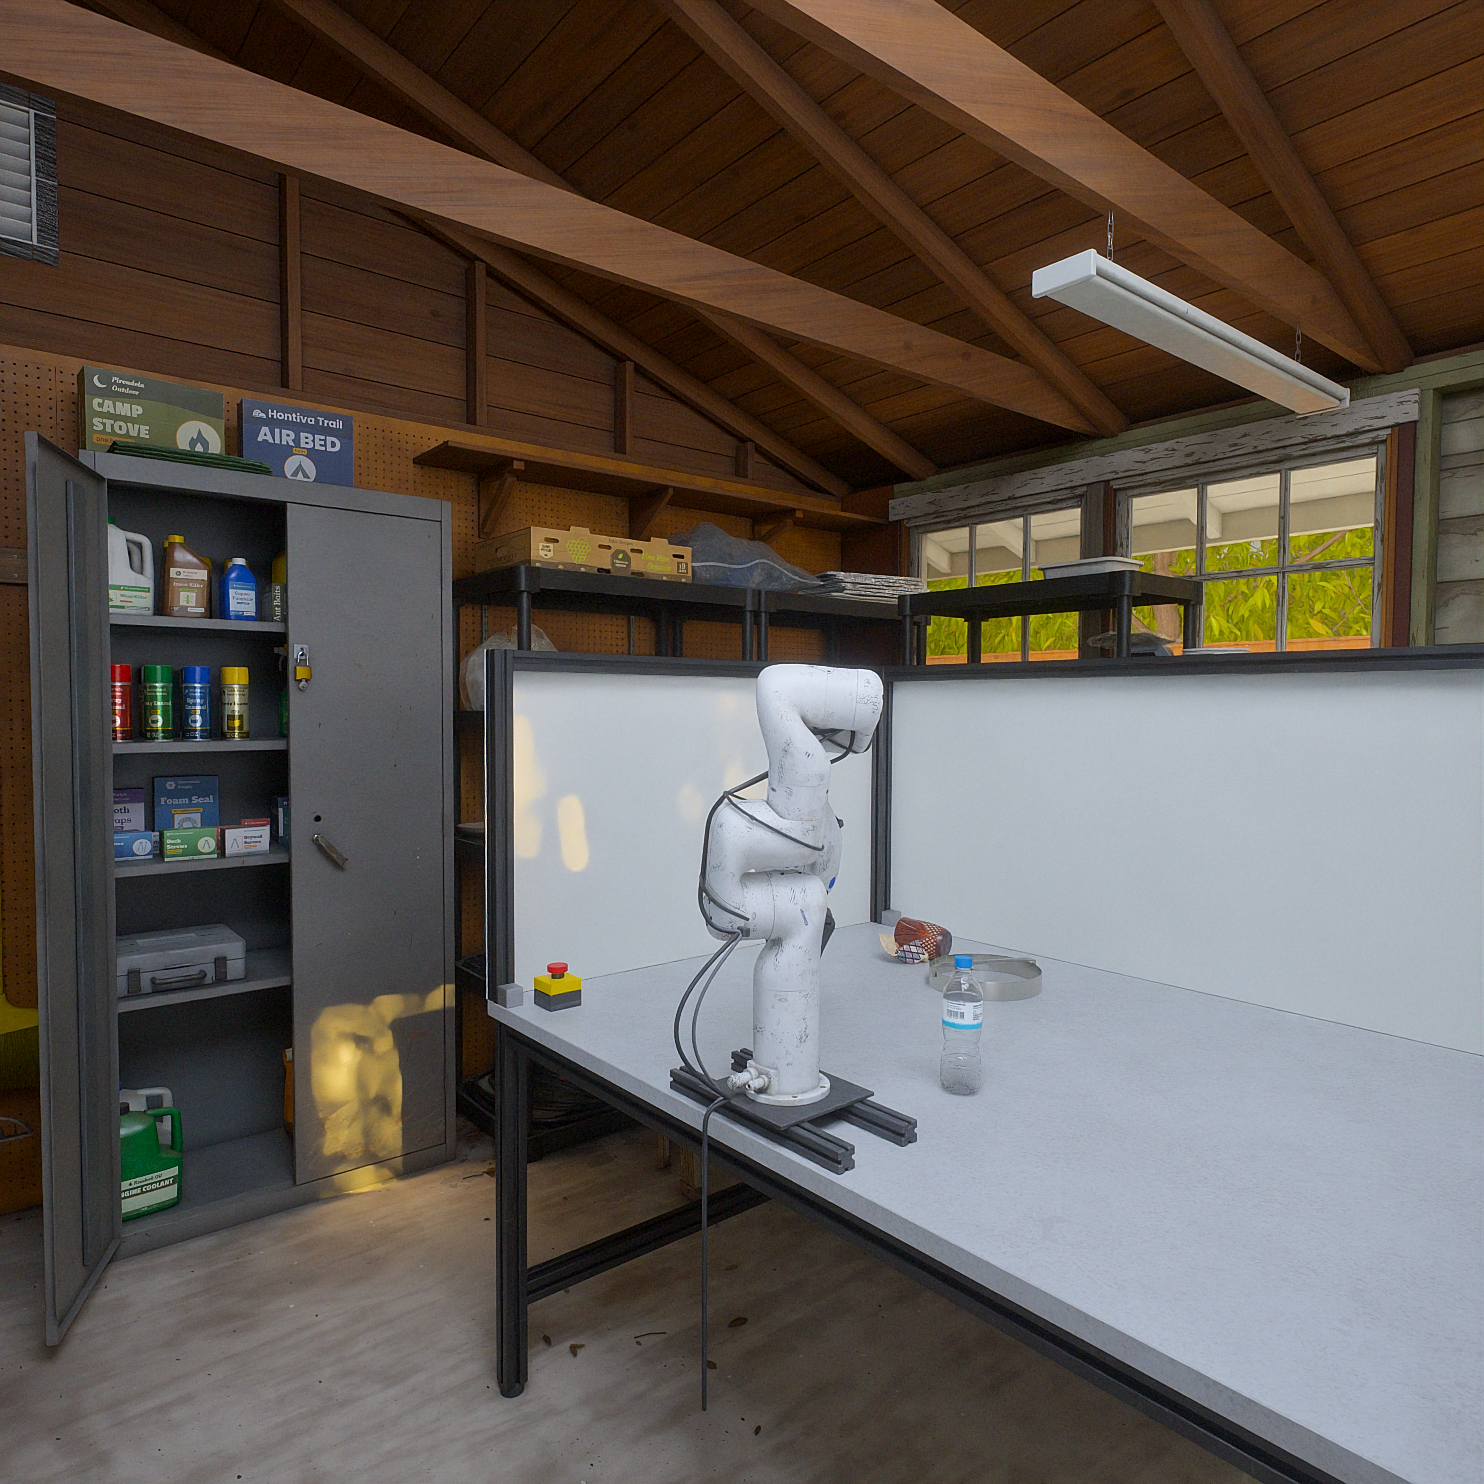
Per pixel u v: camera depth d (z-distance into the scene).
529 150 2.950
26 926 2.644
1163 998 1.973
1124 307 1.916
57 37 1.548
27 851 2.643
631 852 2.154
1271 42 2.062
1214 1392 0.855
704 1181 1.316
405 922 2.849
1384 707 1.753
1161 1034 1.755
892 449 4.007
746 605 3.408
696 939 2.279
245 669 2.633
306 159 1.786
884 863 2.635
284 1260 2.426
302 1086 2.683
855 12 1.435
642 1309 2.236
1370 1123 1.382
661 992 1.997
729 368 3.851
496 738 1.895
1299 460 3.026
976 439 3.897
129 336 2.827
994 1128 1.359
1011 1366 2.049
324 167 1.806
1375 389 2.840
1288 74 2.120
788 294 2.528
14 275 2.656
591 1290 2.308
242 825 2.728
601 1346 2.107
